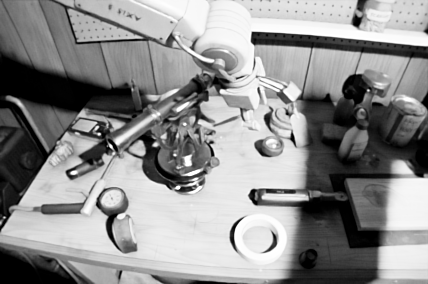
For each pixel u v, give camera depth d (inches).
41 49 33.41
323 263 19.38
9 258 53.39
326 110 34.05
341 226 21.69
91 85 37.30
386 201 22.21
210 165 21.09
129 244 19.47
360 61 30.85
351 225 21.52
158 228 22.21
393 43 27.59
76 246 20.78
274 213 23.05
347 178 24.48
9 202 32.93
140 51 32.98
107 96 37.76
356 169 26.40
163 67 34.41
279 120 29.45
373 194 22.91
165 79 35.71
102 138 29.87
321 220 22.27
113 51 33.19
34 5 29.02
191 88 19.56
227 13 11.70
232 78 13.32
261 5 26.73
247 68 13.67
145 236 21.64
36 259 53.49
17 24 30.89
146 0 9.73
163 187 25.48
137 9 10.16
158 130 18.03
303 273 18.91
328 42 28.73
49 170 27.22
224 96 16.02
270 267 19.44
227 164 27.51
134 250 20.19
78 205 22.68
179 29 11.16
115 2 9.85
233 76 13.97
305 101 35.60
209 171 22.10
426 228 20.43
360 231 21.02
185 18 10.53
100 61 34.36
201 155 23.17
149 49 32.94
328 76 32.95
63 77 36.59
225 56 11.91
